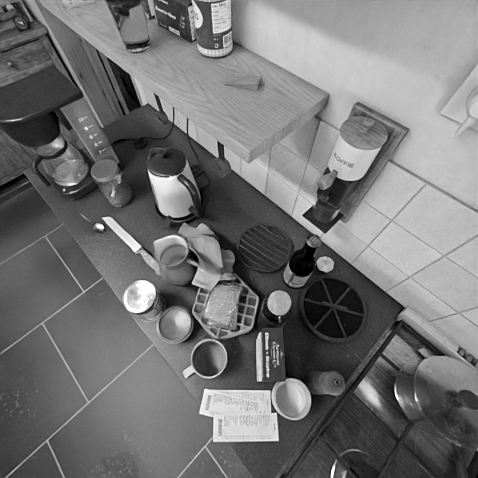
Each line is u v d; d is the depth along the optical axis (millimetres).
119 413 1447
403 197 562
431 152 476
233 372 713
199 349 697
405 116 471
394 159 535
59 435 1408
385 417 693
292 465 650
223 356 715
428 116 446
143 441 1387
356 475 612
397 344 775
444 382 596
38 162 857
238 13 594
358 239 751
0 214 2076
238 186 1010
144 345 1609
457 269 574
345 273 840
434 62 399
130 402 1470
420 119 457
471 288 579
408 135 487
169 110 1127
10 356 1593
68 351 1599
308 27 500
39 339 1634
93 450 1375
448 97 412
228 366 720
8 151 2008
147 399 1475
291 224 928
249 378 705
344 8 441
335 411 667
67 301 1743
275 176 862
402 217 595
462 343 703
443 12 364
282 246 873
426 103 437
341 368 713
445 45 380
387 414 696
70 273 1836
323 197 578
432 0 364
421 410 581
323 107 567
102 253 886
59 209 973
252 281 833
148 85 604
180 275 737
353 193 635
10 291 1782
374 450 662
